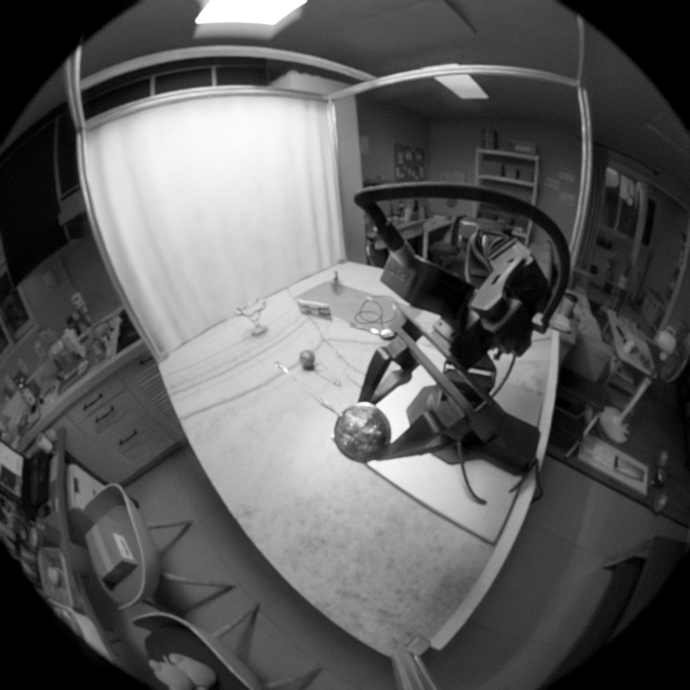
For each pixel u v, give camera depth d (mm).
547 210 2161
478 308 170
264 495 392
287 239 1035
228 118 580
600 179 1335
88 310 963
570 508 760
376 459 196
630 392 1075
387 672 312
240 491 397
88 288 923
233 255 871
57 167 314
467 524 305
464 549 280
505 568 649
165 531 853
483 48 548
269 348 763
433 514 342
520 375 570
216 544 855
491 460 383
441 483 375
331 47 769
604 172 1247
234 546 861
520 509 311
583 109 237
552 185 1928
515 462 355
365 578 266
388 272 141
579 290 1818
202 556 785
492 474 368
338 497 388
